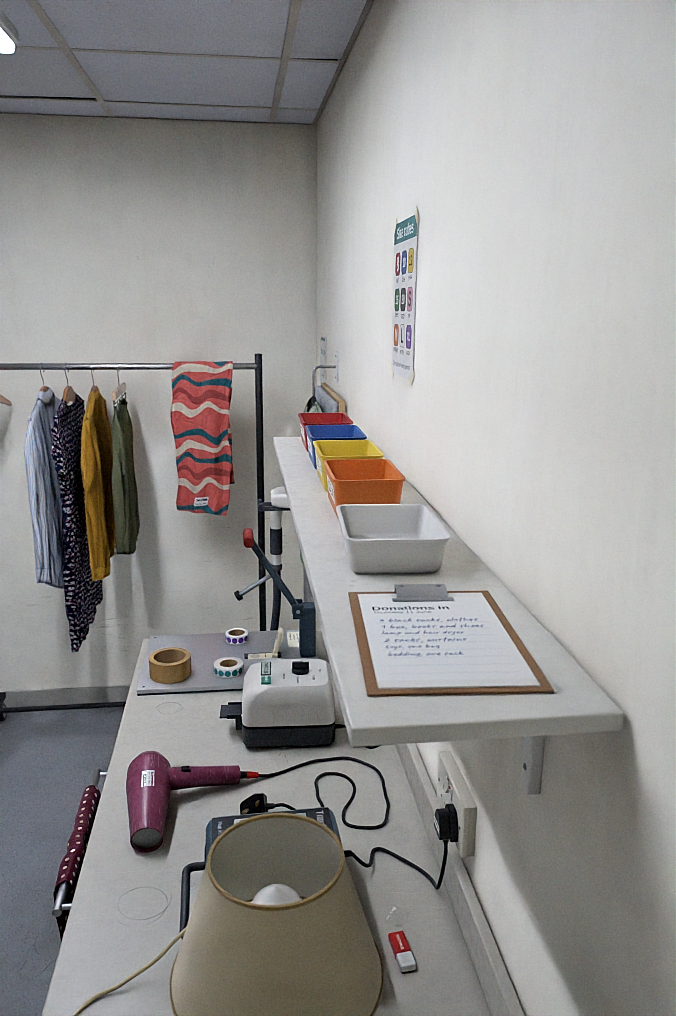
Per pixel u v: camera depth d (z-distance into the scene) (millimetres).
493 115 991
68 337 3136
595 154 715
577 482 770
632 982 684
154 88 2539
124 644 3509
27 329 3110
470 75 1081
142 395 3232
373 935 1147
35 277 3063
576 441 770
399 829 1376
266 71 2337
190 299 3156
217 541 3436
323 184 2868
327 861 845
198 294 3154
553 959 861
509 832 996
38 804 2865
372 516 1147
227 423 3002
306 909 712
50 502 2872
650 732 643
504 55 946
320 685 1597
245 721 1595
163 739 1649
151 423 3266
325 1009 716
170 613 3497
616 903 710
